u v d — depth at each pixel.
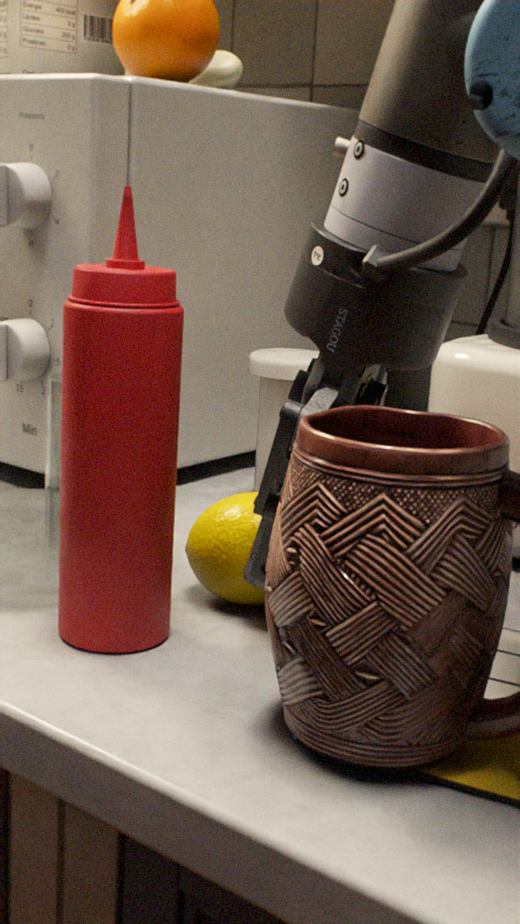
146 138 0.705
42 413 0.741
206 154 0.751
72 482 0.500
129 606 0.508
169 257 0.742
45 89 0.692
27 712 0.454
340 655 0.398
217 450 0.821
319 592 0.398
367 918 0.356
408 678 0.397
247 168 0.787
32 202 0.692
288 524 0.410
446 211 0.479
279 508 0.424
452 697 0.407
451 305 0.504
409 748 0.411
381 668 0.396
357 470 0.388
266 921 0.420
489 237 0.965
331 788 0.410
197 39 0.747
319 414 0.438
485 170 0.483
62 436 0.505
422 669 0.397
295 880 0.373
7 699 0.464
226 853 0.391
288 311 0.516
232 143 0.770
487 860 0.371
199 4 0.746
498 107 0.330
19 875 0.512
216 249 0.778
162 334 0.486
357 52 1.017
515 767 0.426
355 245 0.488
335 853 0.370
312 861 0.368
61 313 0.715
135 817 0.418
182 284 0.757
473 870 0.366
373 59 1.008
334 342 0.496
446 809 0.401
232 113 0.764
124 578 0.504
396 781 0.418
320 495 0.396
